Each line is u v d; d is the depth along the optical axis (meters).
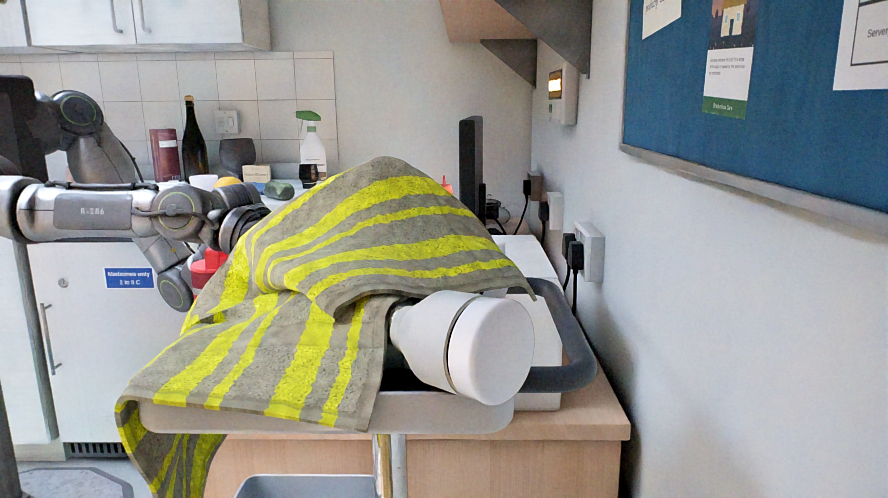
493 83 2.321
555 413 0.896
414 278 0.455
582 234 1.158
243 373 0.383
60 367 1.992
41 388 1.985
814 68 0.426
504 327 0.341
